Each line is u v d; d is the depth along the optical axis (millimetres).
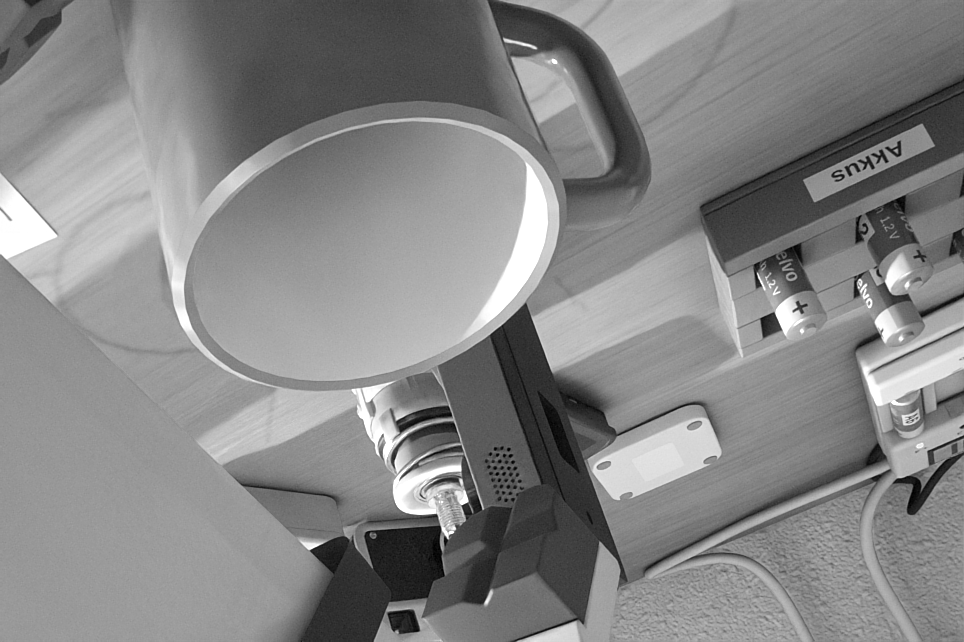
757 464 588
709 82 306
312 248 247
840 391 527
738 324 390
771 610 684
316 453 447
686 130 322
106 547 60
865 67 317
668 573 704
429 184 243
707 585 706
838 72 316
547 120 303
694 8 279
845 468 630
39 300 62
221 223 235
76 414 61
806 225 343
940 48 317
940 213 356
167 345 353
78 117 260
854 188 339
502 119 174
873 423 562
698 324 431
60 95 253
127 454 63
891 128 339
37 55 242
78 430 60
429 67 171
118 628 59
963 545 640
